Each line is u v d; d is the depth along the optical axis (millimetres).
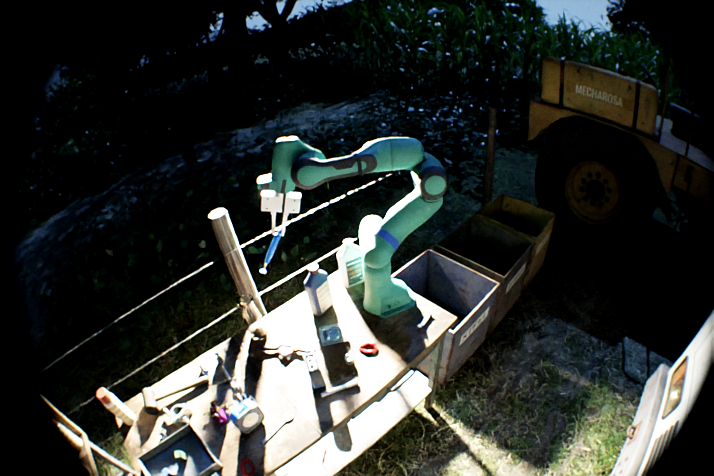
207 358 1219
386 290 1342
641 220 2163
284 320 1395
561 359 1952
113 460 901
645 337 1891
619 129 1973
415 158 1029
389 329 1320
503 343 2163
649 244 2855
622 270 2586
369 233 1203
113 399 831
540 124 2546
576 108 2235
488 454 1498
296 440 930
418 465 1508
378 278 1293
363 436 1443
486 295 1942
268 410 1027
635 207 2169
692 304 1982
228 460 845
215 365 1190
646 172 1972
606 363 1819
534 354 2036
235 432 942
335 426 982
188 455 834
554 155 2624
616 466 868
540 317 2306
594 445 1337
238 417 883
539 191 2930
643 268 2553
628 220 2277
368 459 1567
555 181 2747
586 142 2310
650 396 1013
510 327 2273
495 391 1853
